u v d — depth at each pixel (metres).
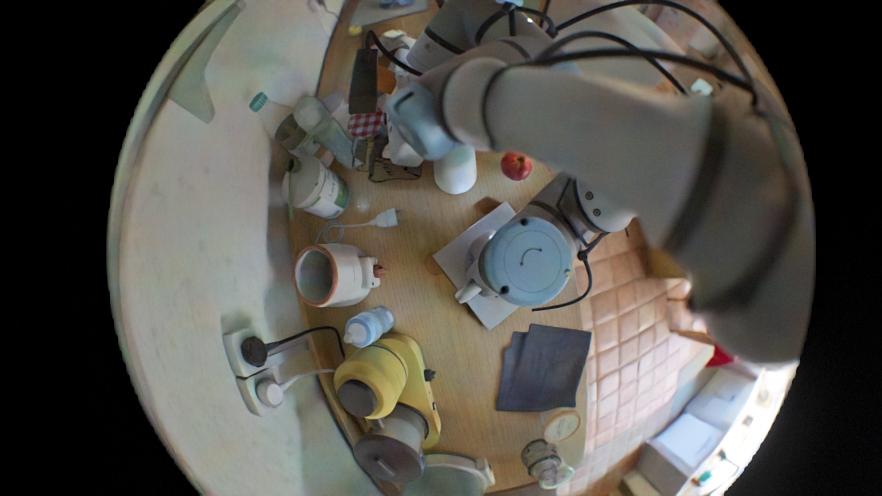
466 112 0.105
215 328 0.156
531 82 0.071
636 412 1.206
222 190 0.200
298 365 0.318
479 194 0.436
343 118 0.455
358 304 0.418
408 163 0.242
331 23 0.507
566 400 0.381
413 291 0.420
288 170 0.301
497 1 0.107
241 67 0.164
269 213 0.330
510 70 0.082
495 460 0.383
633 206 0.060
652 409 1.199
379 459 0.222
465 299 0.351
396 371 0.312
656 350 1.258
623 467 1.126
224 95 0.151
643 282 1.309
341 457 0.295
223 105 0.158
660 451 0.870
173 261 0.096
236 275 0.225
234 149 0.217
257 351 0.190
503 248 0.203
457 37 0.148
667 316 1.282
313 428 0.273
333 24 0.528
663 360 1.250
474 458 0.384
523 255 0.202
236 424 0.116
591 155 0.062
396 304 0.418
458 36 0.147
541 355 0.404
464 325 0.415
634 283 1.313
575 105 0.058
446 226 0.430
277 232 0.351
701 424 0.738
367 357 0.295
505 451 0.386
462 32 0.143
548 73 0.067
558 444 0.385
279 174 0.365
